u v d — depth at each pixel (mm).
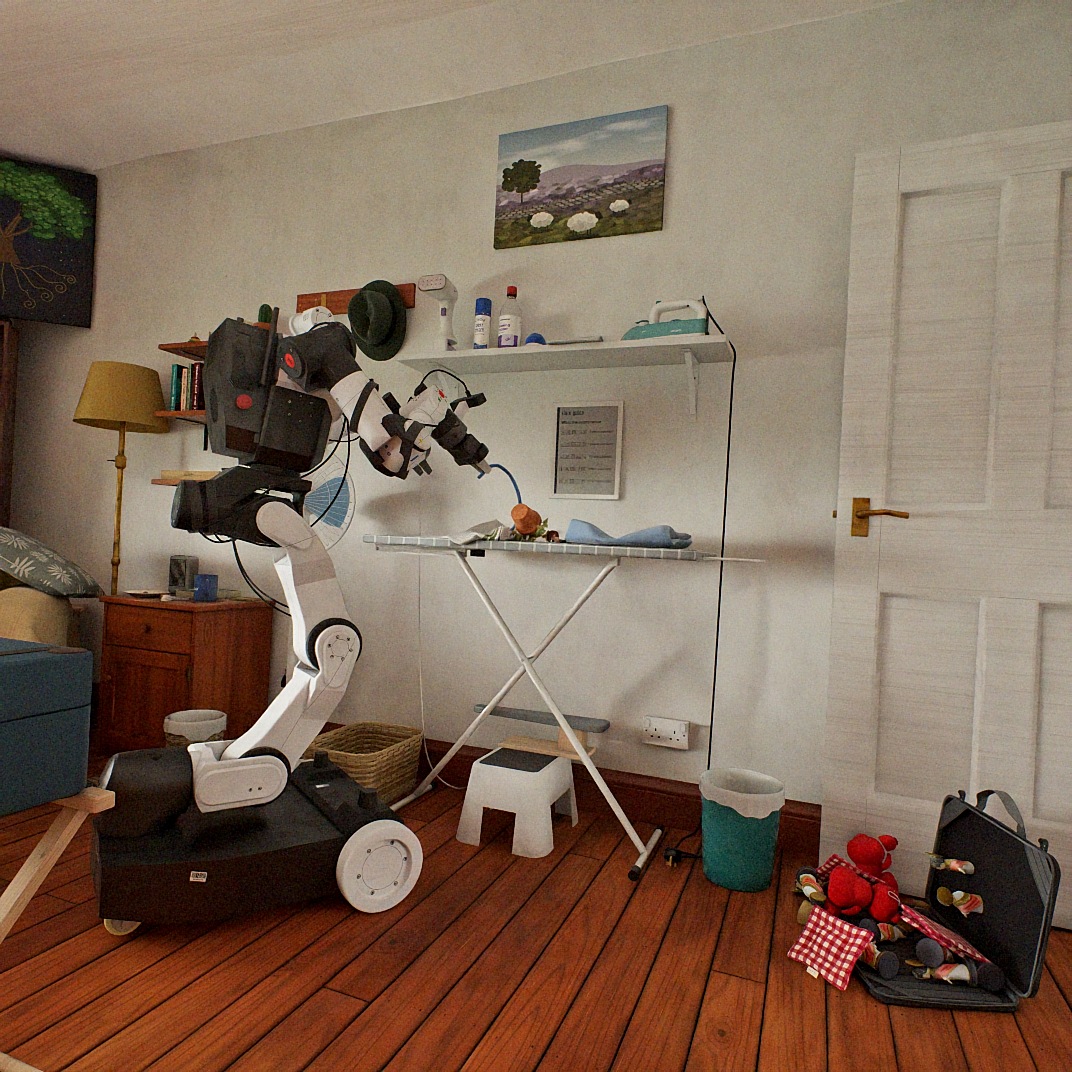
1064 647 1749
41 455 3402
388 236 2707
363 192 2753
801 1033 1304
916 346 1893
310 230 2843
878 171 1925
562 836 2144
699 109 2284
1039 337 1771
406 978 1407
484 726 2520
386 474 1647
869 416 1921
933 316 1878
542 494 2457
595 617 2378
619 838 2150
